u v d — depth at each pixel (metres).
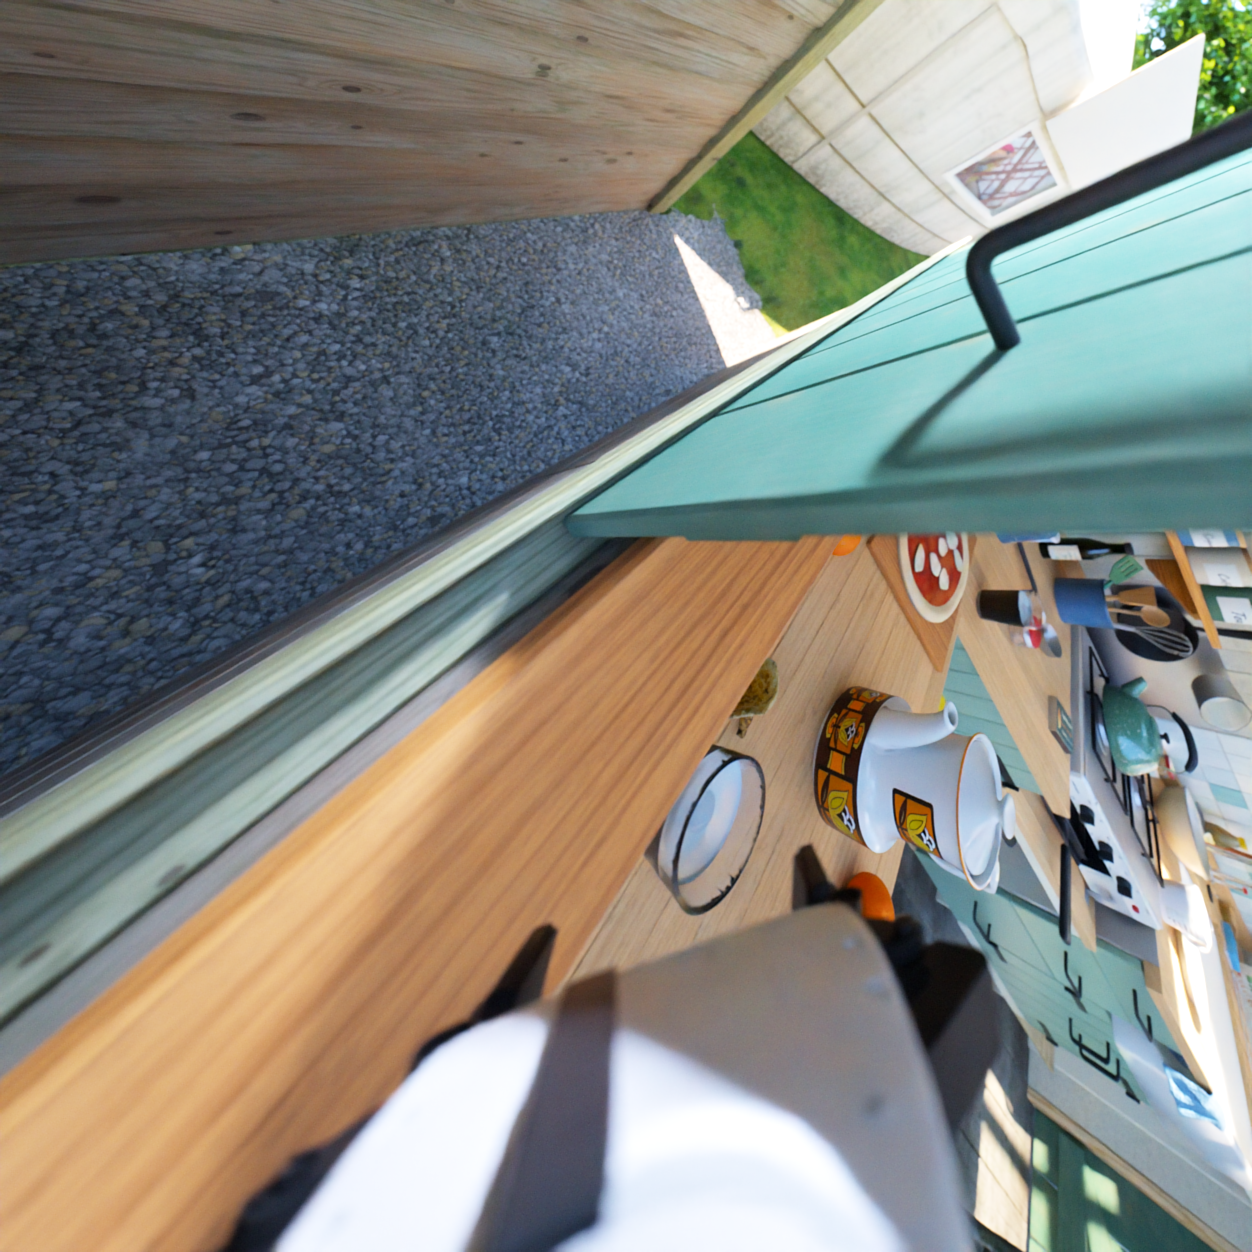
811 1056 0.063
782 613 0.278
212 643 0.611
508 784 0.160
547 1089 0.053
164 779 0.143
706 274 1.570
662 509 0.176
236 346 0.705
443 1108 0.065
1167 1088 1.097
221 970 0.111
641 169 1.167
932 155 2.226
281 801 0.158
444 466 0.859
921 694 0.623
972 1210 1.263
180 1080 0.103
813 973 0.080
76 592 0.550
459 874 0.145
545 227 1.162
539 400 1.025
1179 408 0.082
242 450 0.680
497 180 0.920
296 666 0.156
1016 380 0.131
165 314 0.663
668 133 1.049
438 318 0.923
